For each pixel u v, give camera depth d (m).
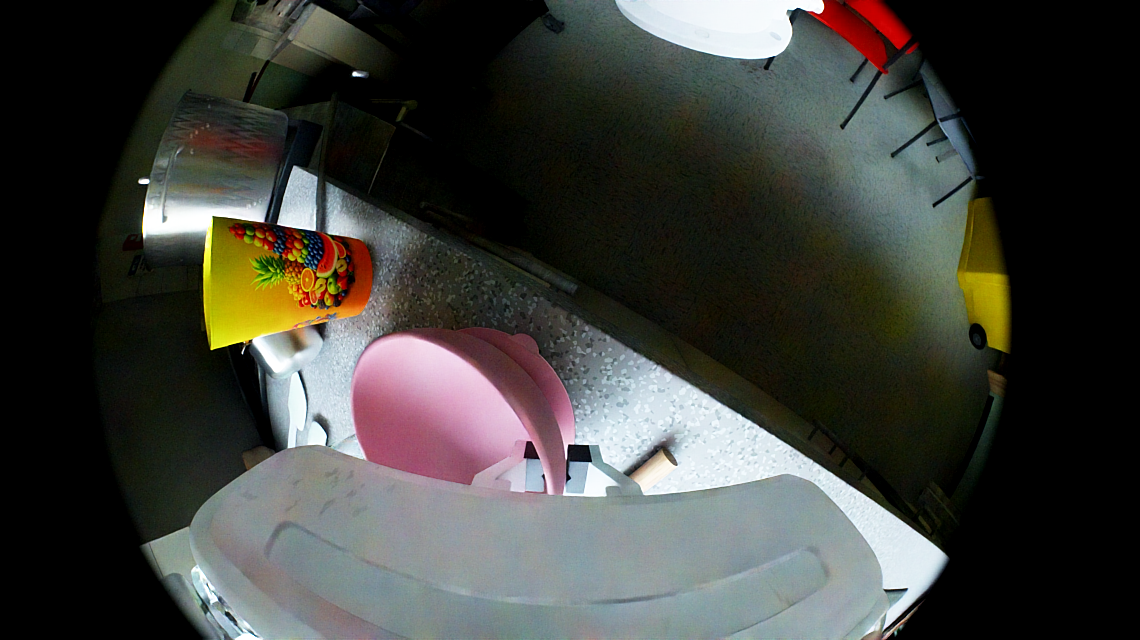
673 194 0.902
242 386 0.425
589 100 0.943
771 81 0.653
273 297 0.111
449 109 1.156
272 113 0.207
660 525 0.061
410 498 0.065
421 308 0.175
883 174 0.503
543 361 0.150
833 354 0.739
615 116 0.923
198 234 0.158
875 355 0.646
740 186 0.811
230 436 0.342
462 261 0.160
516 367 0.116
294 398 0.260
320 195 0.202
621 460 0.143
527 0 0.747
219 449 0.293
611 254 1.005
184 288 0.462
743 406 0.140
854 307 0.683
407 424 0.164
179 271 0.472
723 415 0.123
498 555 0.051
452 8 0.876
